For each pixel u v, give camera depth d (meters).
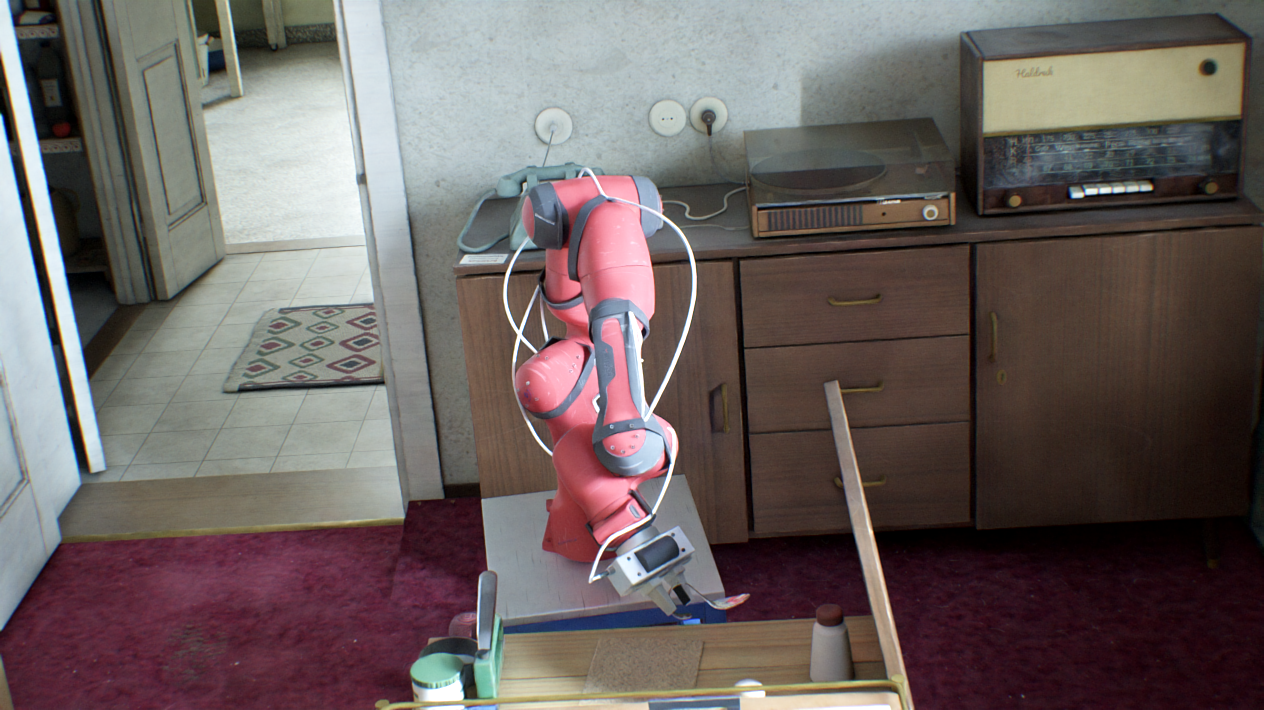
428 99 3.829
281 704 3.530
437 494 4.185
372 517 4.250
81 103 5.576
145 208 5.701
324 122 7.878
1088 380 3.508
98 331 5.610
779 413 3.562
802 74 3.776
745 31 3.745
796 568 3.861
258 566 4.075
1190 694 3.304
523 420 3.591
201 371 5.228
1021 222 3.449
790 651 2.552
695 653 2.563
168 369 5.265
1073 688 3.354
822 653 2.445
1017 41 3.447
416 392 4.086
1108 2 3.691
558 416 2.885
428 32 3.773
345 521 4.241
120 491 4.502
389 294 3.995
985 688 3.378
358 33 3.768
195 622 3.861
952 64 3.755
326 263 6.056
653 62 3.778
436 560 3.978
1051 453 3.572
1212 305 3.437
